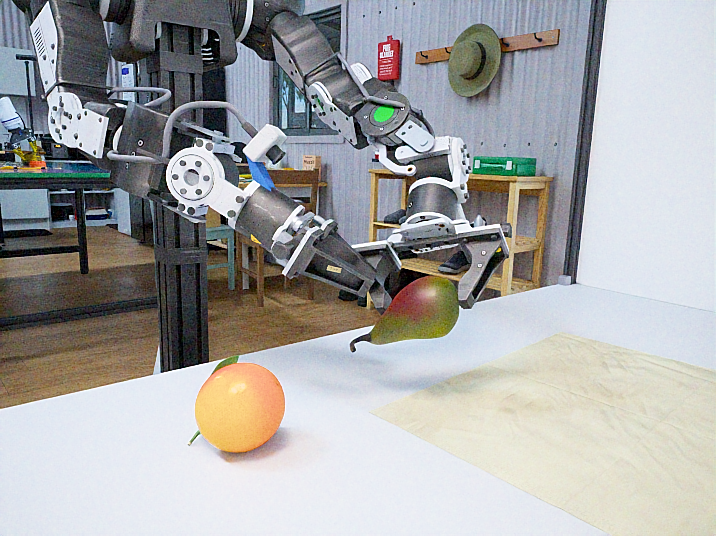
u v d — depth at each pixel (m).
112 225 6.845
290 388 0.593
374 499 0.405
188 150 0.513
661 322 0.886
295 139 4.451
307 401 0.563
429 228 0.585
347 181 4.031
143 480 0.420
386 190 3.750
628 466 0.458
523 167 2.698
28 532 0.360
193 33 0.791
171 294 0.837
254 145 0.520
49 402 0.544
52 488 0.407
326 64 0.813
